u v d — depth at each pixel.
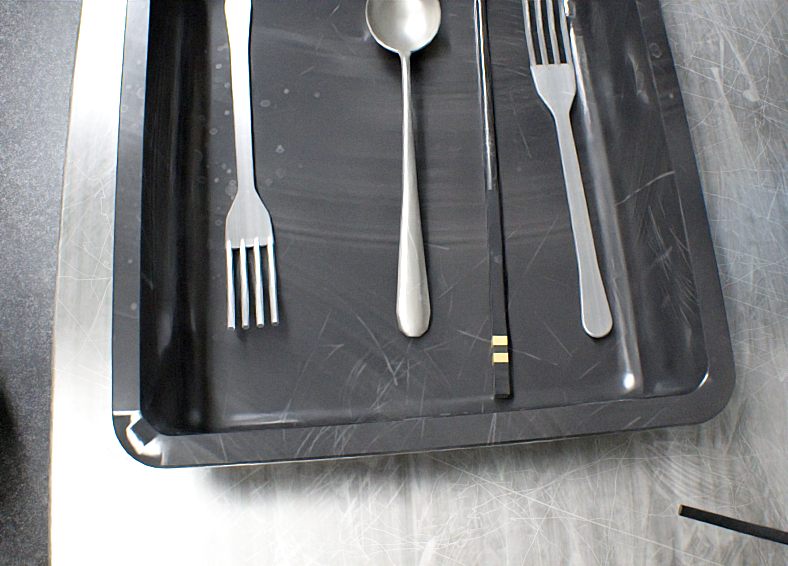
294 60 0.509
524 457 0.447
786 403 0.459
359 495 0.439
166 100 0.458
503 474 0.444
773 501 0.443
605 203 0.486
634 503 0.441
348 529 0.434
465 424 0.385
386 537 0.433
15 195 1.411
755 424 0.455
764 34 0.531
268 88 0.503
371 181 0.487
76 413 0.446
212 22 0.516
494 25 0.521
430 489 0.441
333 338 0.460
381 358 0.458
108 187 0.484
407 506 0.438
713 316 0.404
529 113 0.503
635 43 0.458
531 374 0.458
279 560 0.428
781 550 0.435
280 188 0.484
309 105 0.500
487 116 0.495
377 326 0.463
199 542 0.429
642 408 0.390
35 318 1.349
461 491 0.441
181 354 0.442
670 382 0.427
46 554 1.241
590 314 0.465
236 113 0.493
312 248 0.475
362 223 0.480
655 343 0.446
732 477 0.447
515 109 0.504
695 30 0.529
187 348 0.448
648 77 0.446
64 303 0.463
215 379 0.452
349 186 0.486
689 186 0.424
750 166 0.502
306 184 0.486
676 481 0.445
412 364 0.457
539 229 0.482
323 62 0.509
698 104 0.513
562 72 0.508
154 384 0.401
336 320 0.463
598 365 0.460
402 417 0.446
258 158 0.489
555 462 0.447
